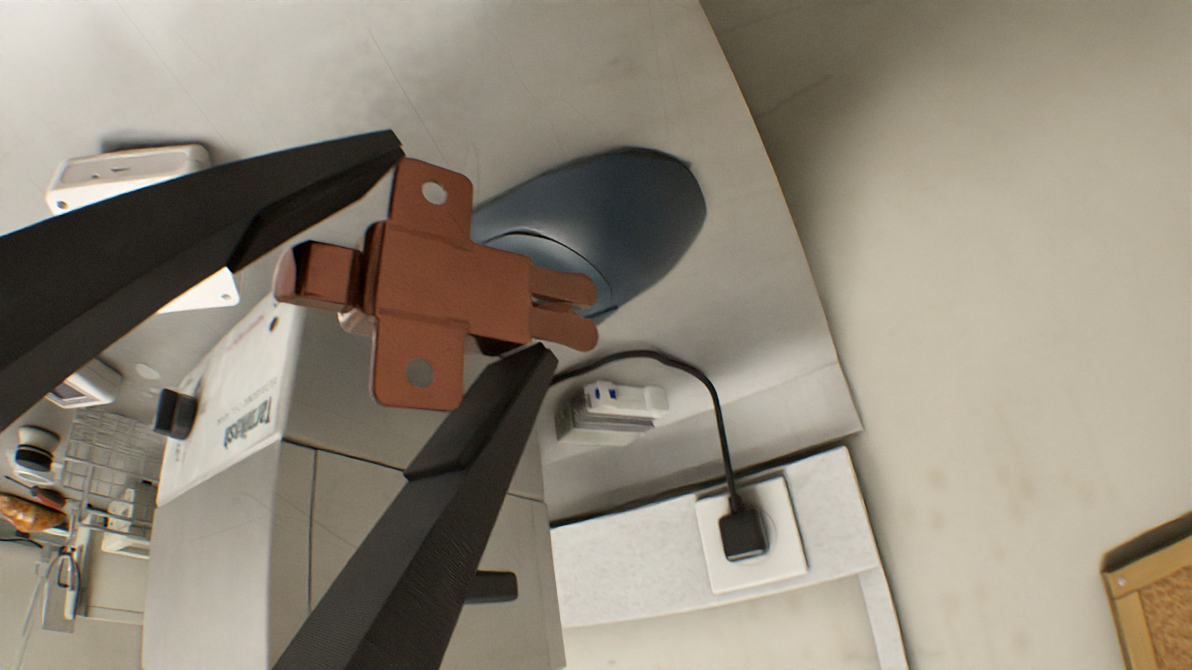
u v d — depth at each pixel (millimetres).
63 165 128
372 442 211
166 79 133
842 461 388
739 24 722
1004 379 373
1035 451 339
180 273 50
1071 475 315
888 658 329
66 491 512
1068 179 386
